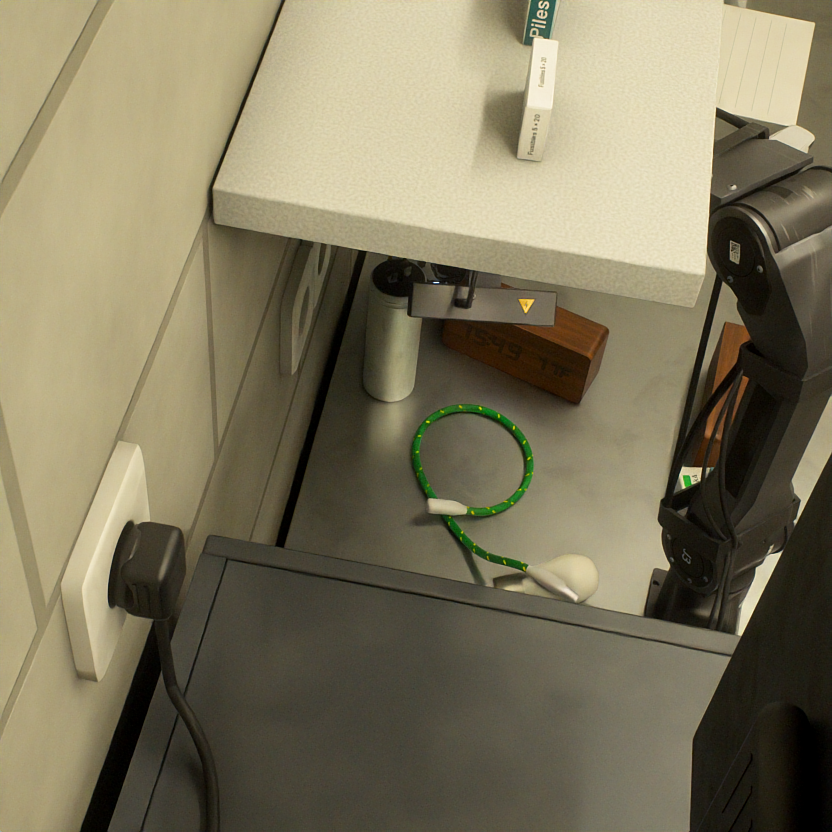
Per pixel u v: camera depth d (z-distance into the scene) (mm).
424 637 768
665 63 829
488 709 744
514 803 712
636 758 733
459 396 1345
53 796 654
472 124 782
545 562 1194
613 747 736
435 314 1179
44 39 468
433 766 721
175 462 778
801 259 886
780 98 1674
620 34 844
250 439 1016
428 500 1238
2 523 510
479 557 1229
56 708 630
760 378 947
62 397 553
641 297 739
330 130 769
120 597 639
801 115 1658
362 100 787
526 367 1349
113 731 751
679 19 858
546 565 1188
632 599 1214
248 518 1074
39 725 608
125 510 640
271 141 759
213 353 828
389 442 1303
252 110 774
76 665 647
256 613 770
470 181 752
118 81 554
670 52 837
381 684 748
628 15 857
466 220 732
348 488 1266
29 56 457
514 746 732
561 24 846
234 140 757
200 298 767
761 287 897
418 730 733
